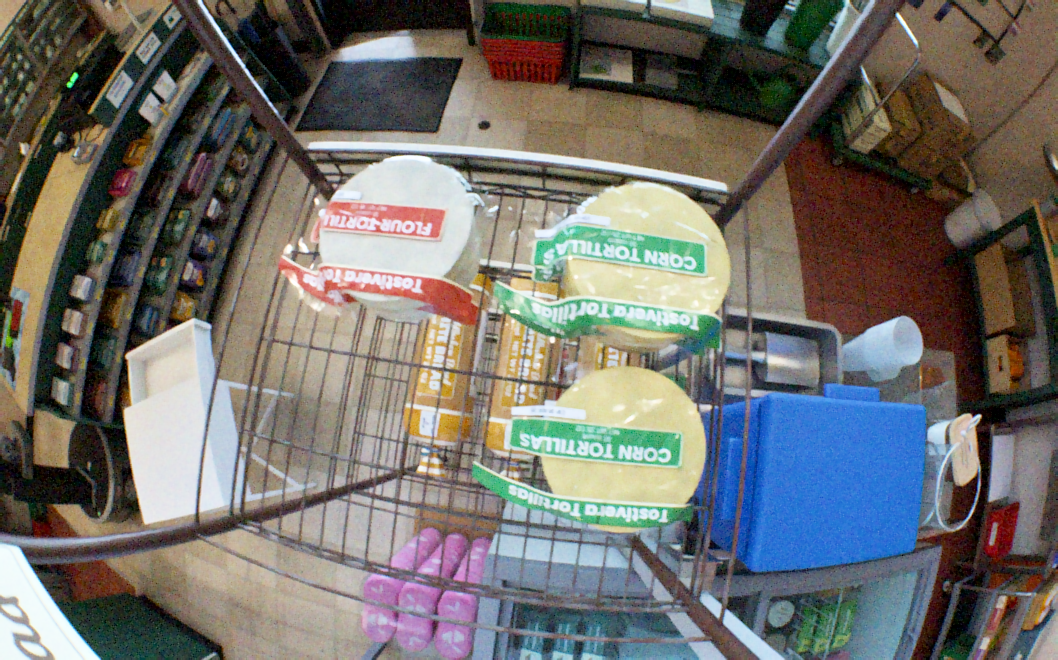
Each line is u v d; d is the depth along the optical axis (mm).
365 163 465
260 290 1747
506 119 2002
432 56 2137
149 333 1306
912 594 704
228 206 1738
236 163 1686
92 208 1008
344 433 1590
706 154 1970
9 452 606
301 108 2043
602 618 876
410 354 1682
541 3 1831
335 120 2004
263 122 372
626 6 1510
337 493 654
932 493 732
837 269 1808
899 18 1151
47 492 831
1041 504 952
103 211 1057
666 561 563
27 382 690
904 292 1787
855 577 697
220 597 1352
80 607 723
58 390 843
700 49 1952
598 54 2025
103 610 876
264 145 1834
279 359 1664
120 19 1389
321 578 1422
